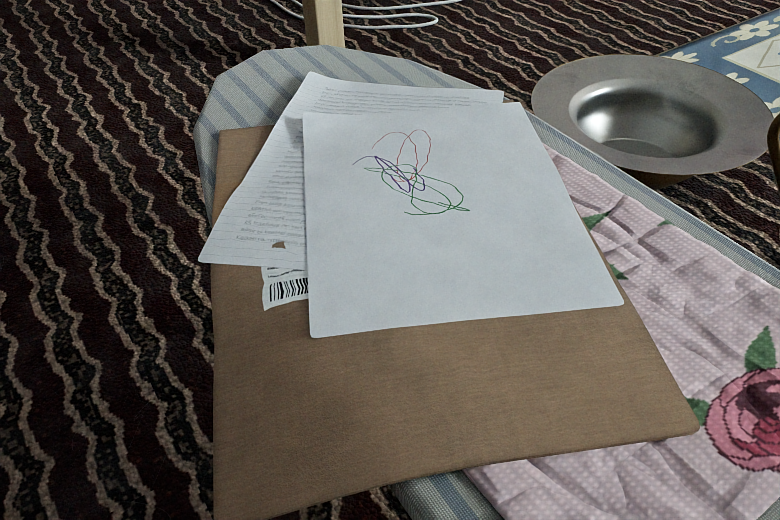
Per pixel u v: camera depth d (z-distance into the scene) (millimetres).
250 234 509
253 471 388
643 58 992
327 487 367
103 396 673
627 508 345
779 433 375
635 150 972
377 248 491
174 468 612
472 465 361
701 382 403
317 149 594
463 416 382
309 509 580
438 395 393
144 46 1278
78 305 769
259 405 413
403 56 1222
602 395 392
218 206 535
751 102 893
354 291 458
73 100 1128
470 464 361
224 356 446
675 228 509
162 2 1440
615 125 993
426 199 531
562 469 362
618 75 973
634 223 514
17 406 667
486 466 363
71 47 1282
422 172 557
